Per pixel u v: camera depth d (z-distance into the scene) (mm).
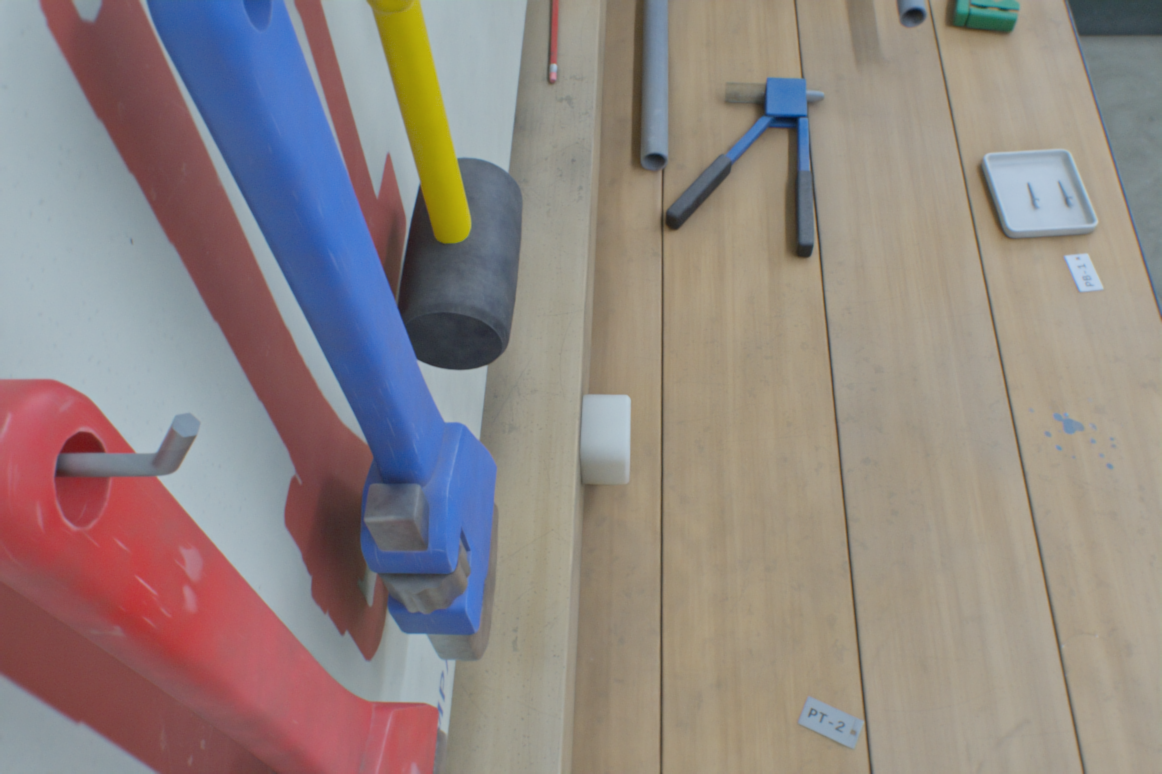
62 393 178
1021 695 944
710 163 1301
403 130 599
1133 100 2554
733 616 993
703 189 1246
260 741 275
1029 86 1350
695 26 1436
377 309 353
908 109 1337
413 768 379
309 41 427
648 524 1047
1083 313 1160
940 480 1059
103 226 267
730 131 1329
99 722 268
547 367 982
